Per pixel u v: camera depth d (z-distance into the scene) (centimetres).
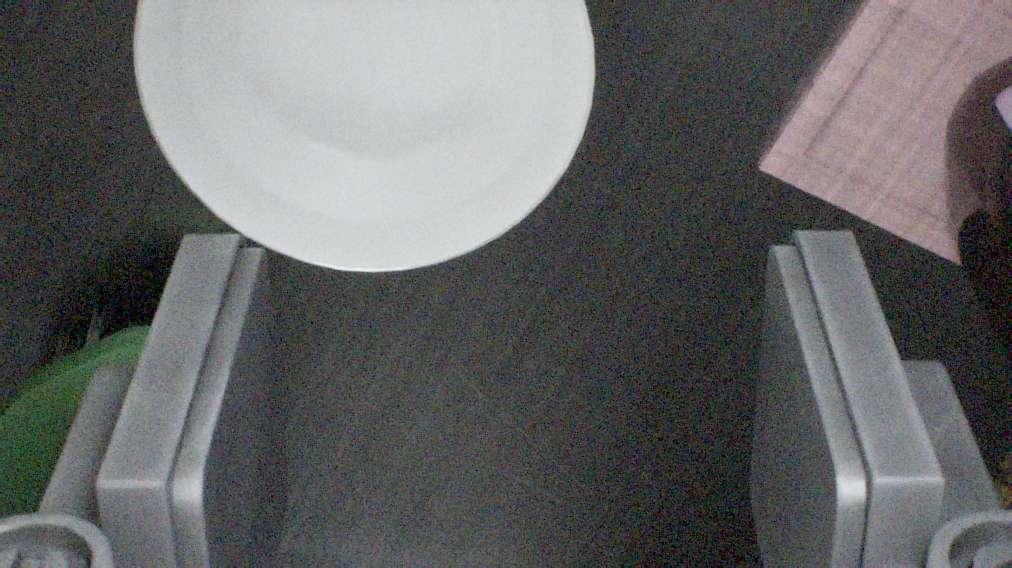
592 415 44.7
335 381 44.2
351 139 40.0
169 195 41.4
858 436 12.1
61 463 13.2
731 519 46.5
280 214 39.7
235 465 13.4
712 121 40.2
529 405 44.6
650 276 42.5
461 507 46.4
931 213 41.1
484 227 39.4
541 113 38.7
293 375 44.2
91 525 11.7
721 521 46.6
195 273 14.2
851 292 13.8
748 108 40.1
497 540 47.0
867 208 41.0
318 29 38.6
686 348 43.6
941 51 38.9
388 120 39.8
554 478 45.8
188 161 38.6
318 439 45.2
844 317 13.5
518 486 46.0
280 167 39.9
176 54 37.8
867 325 13.4
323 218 40.0
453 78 39.2
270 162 39.8
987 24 38.5
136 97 40.0
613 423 44.9
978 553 11.4
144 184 41.3
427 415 44.8
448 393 44.4
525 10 37.7
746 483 45.9
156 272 42.6
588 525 46.7
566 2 36.6
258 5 38.3
